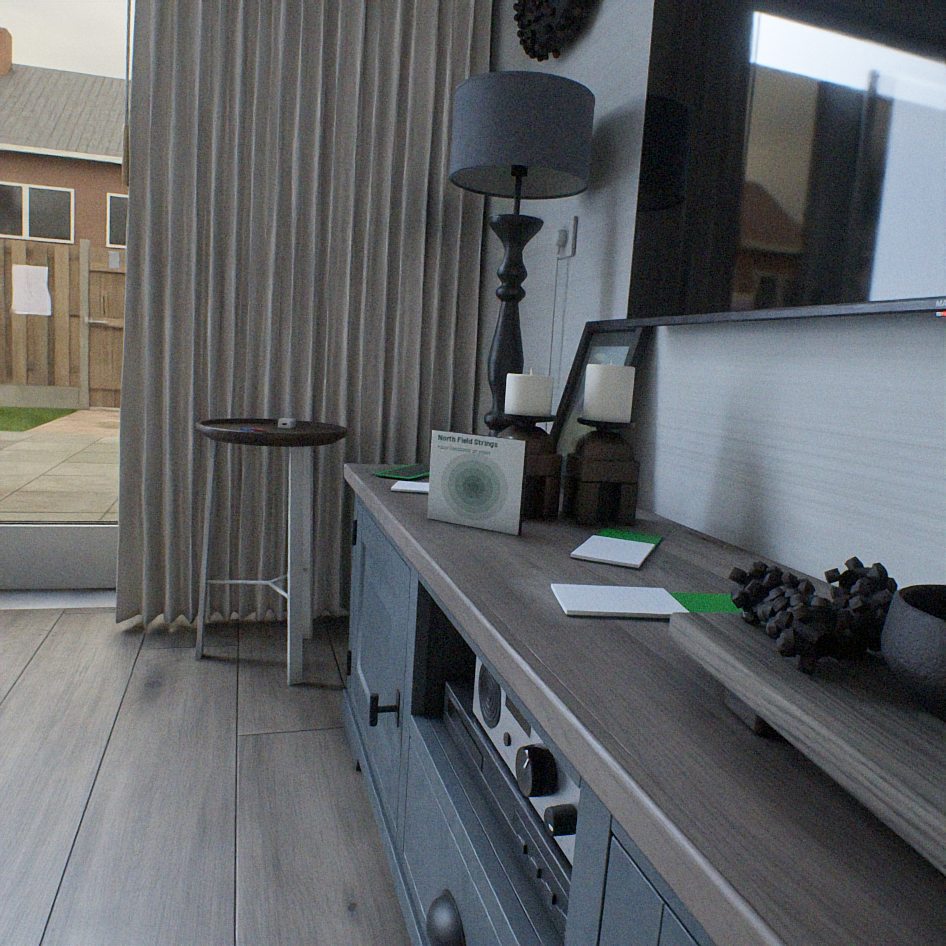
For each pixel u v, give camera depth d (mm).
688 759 422
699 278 1033
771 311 888
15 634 1906
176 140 1851
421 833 921
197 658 1840
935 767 336
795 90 852
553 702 493
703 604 712
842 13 782
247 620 2133
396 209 2095
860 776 341
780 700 406
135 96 1845
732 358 1058
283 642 1990
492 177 1544
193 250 1893
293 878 1088
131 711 1552
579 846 498
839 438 863
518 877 683
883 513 800
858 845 349
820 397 893
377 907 1042
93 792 1259
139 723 1506
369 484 1278
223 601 2071
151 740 1444
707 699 504
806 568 909
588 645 591
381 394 2097
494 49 2121
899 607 394
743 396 1033
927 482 748
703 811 371
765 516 984
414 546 891
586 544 913
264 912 1016
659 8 1142
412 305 2133
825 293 805
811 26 827
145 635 1967
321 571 2143
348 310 2034
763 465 990
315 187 1963
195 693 1657
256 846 1154
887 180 726
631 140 1348
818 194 816
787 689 416
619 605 679
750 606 511
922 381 756
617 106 1401
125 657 1819
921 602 433
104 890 1031
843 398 858
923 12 685
